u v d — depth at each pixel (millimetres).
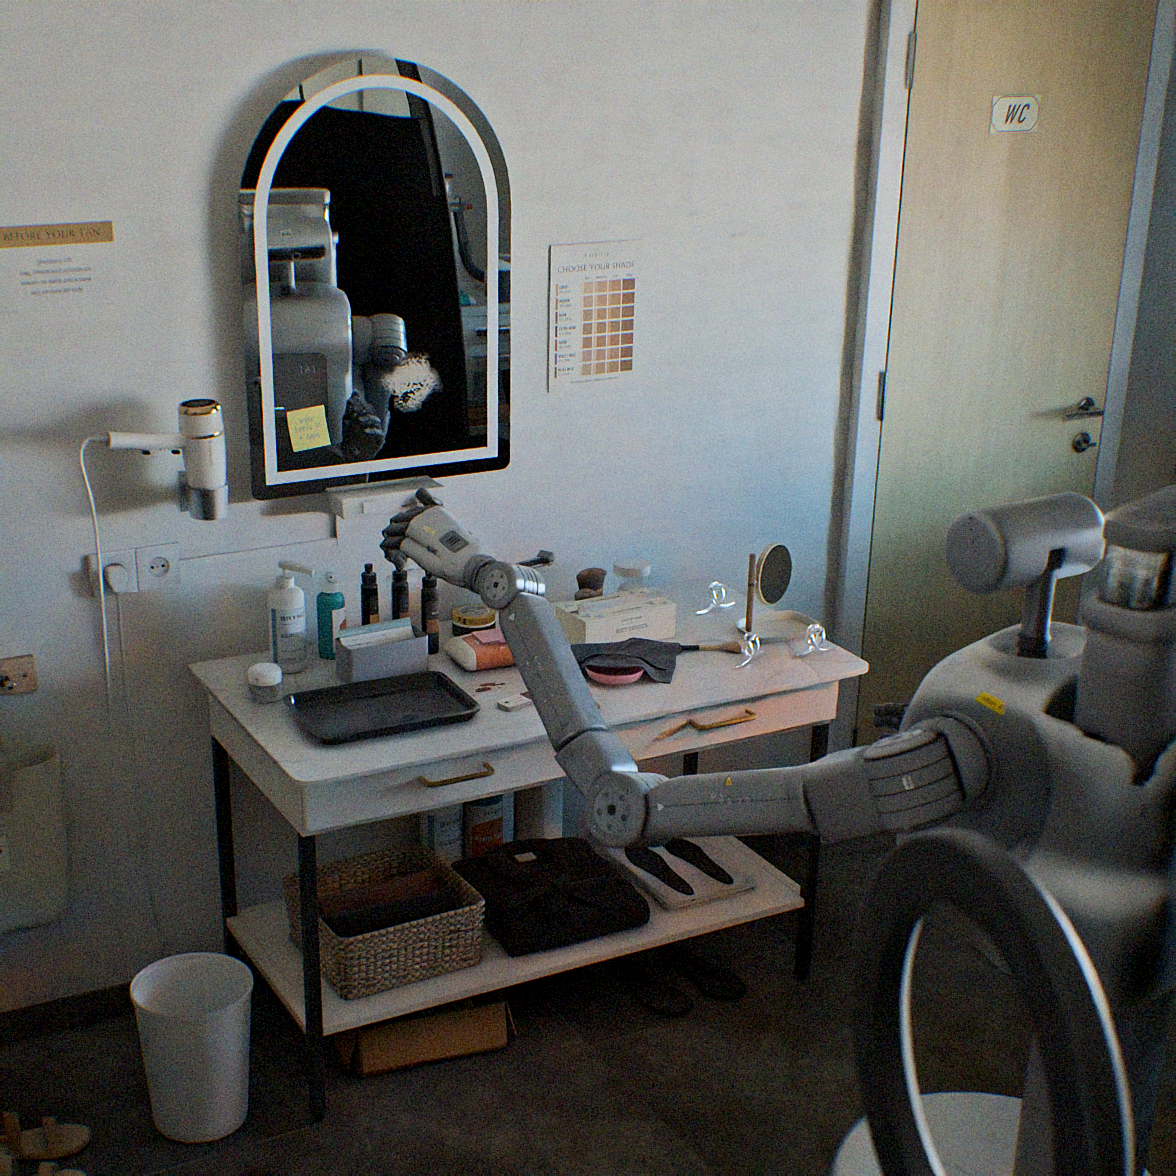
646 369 3837
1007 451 4354
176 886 3728
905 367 4119
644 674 3535
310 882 3242
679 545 4035
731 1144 3391
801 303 3967
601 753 2735
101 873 3636
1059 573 2502
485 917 3676
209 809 3703
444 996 3481
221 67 3206
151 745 3592
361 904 3577
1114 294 4344
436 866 3707
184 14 3146
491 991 3699
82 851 3600
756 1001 3846
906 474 4229
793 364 4013
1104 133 4160
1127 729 2322
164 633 3523
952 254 4072
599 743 2746
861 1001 1376
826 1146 3390
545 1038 3707
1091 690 2337
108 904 3668
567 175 3596
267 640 3634
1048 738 2368
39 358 3230
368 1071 3547
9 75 3046
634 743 3457
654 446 3913
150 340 3313
